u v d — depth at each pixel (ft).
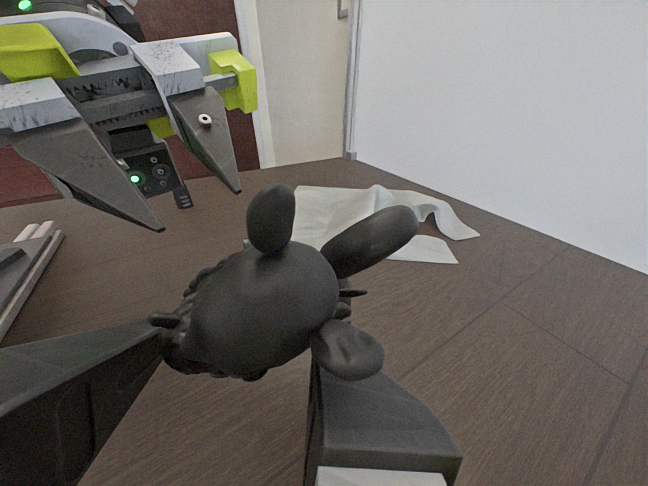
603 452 0.543
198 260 1.102
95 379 0.172
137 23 0.440
